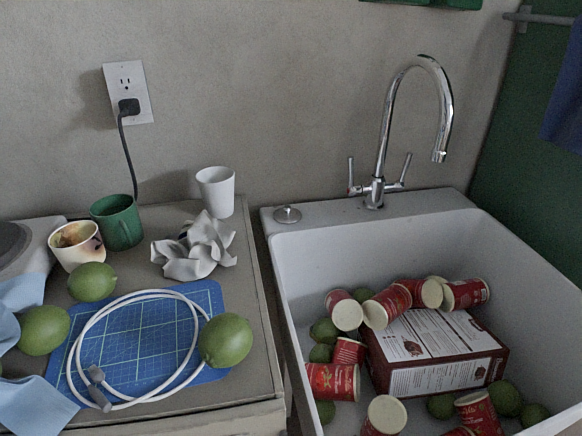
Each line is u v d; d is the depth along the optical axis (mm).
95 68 541
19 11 458
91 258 484
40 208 660
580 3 497
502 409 562
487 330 668
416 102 725
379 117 727
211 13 538
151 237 594
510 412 588
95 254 490
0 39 471
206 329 354
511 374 680
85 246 467
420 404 657
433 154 497
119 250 554
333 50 621
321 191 806
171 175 693
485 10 632
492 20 648
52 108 558
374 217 730
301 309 813
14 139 569
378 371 618
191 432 323
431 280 743
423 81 699
